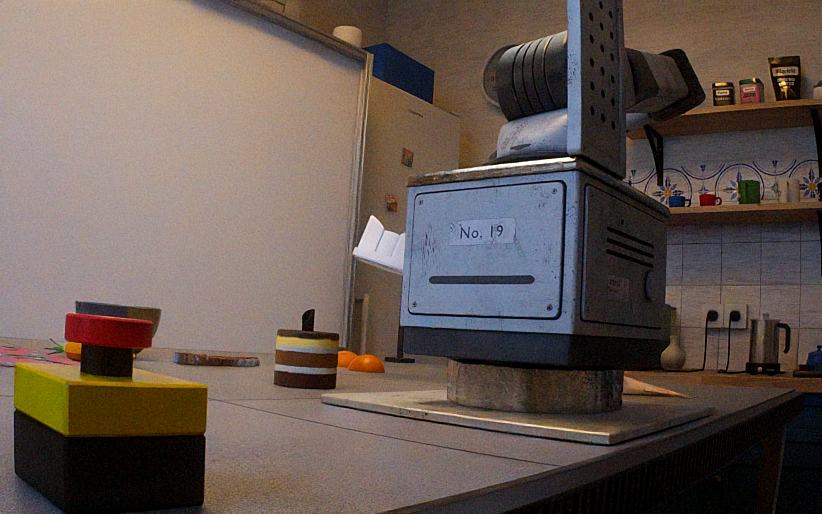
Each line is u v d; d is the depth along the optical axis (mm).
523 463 447
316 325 2025
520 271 642
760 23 2286
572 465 451
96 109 1489
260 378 1009
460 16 3187
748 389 1267
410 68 2689
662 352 2112
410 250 733
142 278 1590
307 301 2000
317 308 2029
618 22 704
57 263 1418
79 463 240
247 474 358
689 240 2405
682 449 547
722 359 2276
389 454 458
